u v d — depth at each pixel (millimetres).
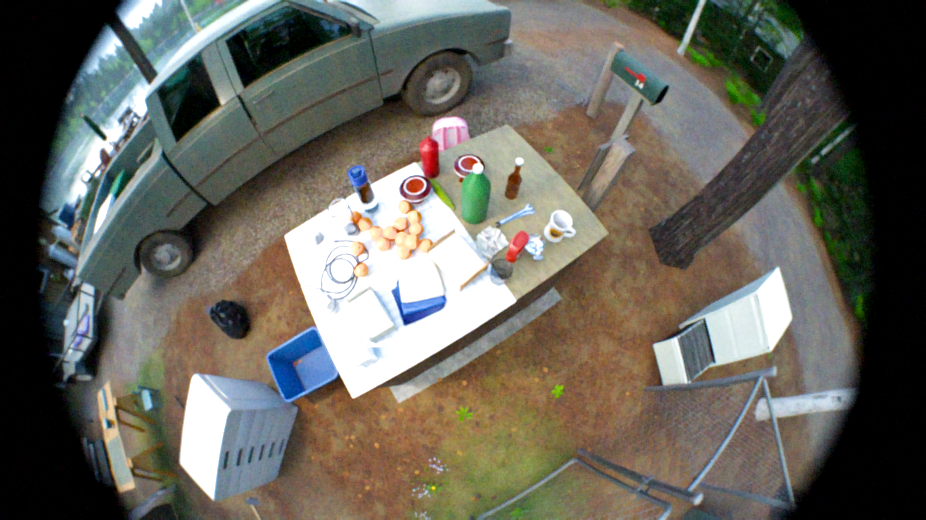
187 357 1863
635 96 1798
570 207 1273
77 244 1616
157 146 1668
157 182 1312
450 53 2295
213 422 964
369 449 1723
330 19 1434
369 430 1784
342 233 1217
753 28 3464
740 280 2199
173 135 1212
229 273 2233
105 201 1366
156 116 996
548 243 1202
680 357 1600
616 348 2007
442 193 1250
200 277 2208
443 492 1600
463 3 2002
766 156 888
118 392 1427
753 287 1295
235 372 1874
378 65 1995
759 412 1473
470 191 1031
